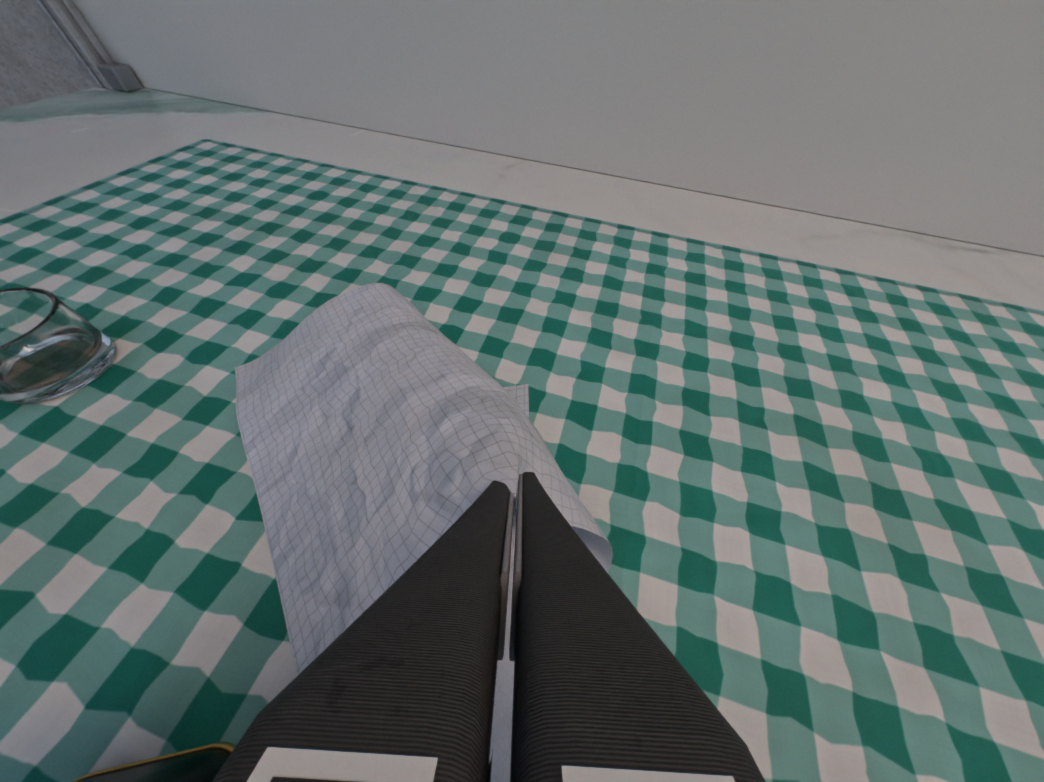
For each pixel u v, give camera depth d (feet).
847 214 1.265
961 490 0.638
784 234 1.185
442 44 1.230
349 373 0.584
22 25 1.801
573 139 1.337
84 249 0.915
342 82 1.422
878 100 1.028
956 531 0.590
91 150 1.268
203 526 0.528
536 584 0.170
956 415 0.744
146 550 0.504
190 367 0.705
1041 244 1.171
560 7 1.073
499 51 1.198
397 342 0.597
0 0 1.733
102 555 0.497
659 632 0.480
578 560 0.190
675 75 1.115
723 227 1.190
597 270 0.991
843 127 1.094
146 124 1.438
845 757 0.416
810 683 0.456
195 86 1.622
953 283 1.061
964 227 1.196
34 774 0.372
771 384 0.767
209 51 1.482
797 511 0.596
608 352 0.798
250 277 0.885
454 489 0.314
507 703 0.329
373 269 0.934
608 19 1.063
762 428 0.695
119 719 0.400
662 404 0.717
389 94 1.405
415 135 1.500
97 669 0.425
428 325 0.670
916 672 0.469
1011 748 0.429
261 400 0.616
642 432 0.673
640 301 0.917
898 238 1.215
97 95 1.607
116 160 1.232
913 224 1.231
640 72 1.134
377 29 1.251
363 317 0.675
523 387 0.664
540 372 0.750
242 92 1.578
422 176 1.294
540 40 1.145
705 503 0.595
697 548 0.550
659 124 1.224
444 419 0.403
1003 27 0.872
